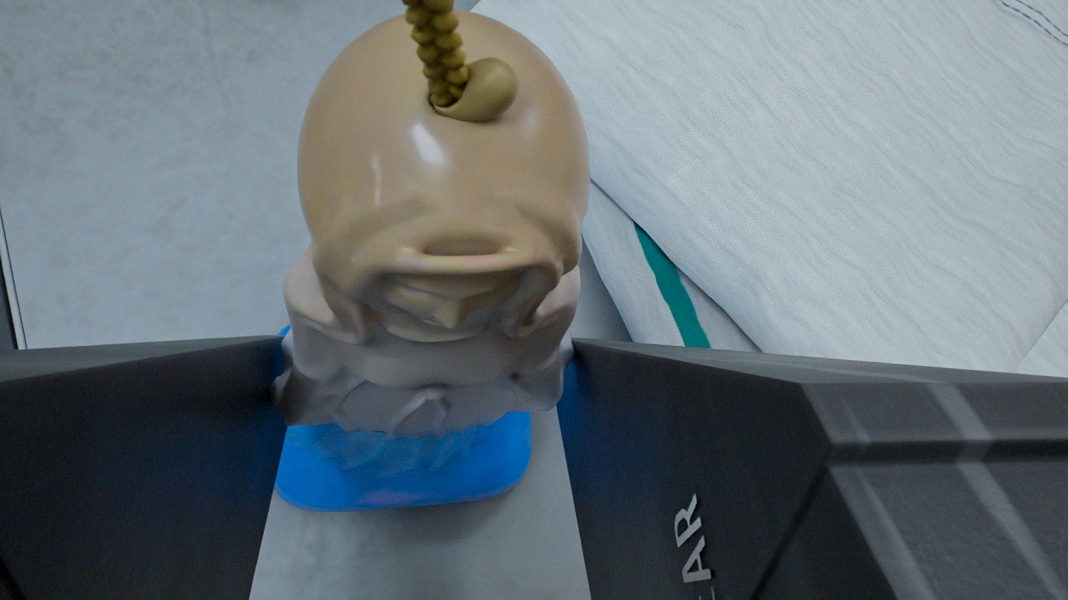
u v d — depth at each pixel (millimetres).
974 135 204
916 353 170
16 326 168
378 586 169
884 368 62
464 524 176
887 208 187
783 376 52
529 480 182
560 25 189
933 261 182
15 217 174
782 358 76
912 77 206
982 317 178
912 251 182
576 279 76
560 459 185
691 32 191
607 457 96
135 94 188
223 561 86
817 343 170
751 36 195
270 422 111
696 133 180
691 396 66
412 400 95
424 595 170
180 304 177
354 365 75
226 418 86
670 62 185
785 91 194
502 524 178
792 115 192
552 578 177
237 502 92
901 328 172
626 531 87
